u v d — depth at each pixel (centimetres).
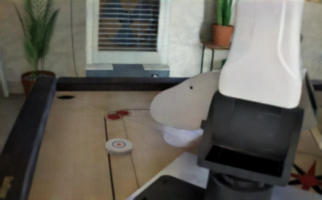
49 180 38.7
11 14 223.7
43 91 62.6
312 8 268.5
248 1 21.1
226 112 25.8
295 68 22.3
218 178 27.4
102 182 39.6
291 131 24.1
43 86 65.3
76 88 69.0
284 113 23.6
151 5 210.8
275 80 23.0
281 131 24.5
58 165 42.2
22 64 238.7
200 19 253.6
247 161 28.3
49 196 35.7
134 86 71.4
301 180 41.8
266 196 26.2
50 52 240.1
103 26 230.1
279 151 25.6
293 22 20.5
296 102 23.5
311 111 47.4
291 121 23.7
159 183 35.9
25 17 204.5
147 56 215.5
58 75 247.6
